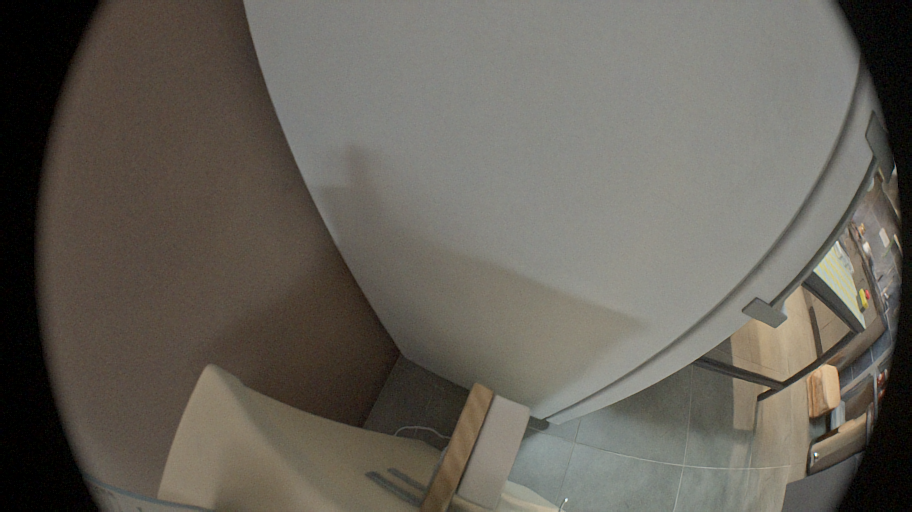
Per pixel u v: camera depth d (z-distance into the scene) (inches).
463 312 17.12
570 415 26.16
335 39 6.67
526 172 7.88
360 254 17.98
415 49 6.27
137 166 4.50
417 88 7.23
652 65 4.09
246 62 8.55
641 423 32.45
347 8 5.70
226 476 2.83
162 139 5.55
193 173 7.94
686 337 9.66
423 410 36.14
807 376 24.42
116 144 2.91
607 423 33.41
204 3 4.35
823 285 9.10
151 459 4.28
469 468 6.45
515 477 30.09
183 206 7.79
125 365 4.17
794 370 27.66
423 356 32.36
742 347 36.17
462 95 6.88
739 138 3.76
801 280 3.99
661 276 8.02
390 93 7.69
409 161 9.64
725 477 21.93
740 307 6.68
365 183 11.79
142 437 4.16
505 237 10.40
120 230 4.11
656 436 30.65
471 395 7.50
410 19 5.60
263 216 13.38
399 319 24.94
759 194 4.12
